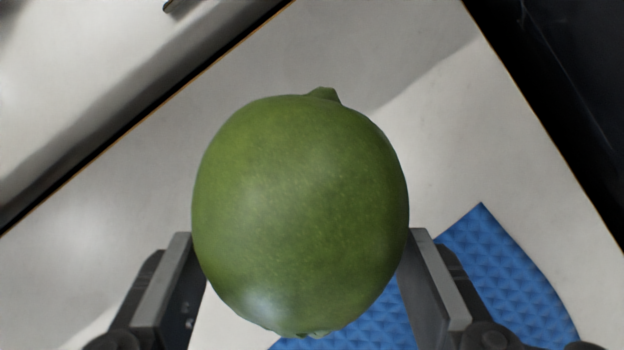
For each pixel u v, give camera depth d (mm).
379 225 85
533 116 243
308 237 79
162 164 247
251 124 90
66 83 288
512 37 265
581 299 260
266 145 85
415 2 233
